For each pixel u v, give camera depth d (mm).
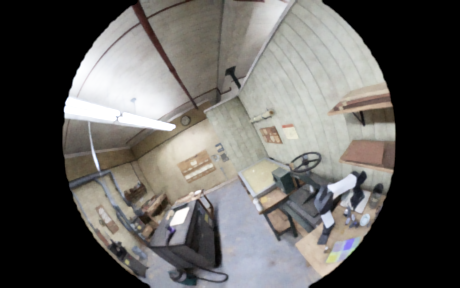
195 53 1576
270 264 830
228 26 1026
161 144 4067
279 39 686
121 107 1590
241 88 2067
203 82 2809
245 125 2547
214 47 1631
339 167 734
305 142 1155
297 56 662
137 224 1856
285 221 1347
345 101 327
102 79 685
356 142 437
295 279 332
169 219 1674
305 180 831
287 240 1133
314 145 1020
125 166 3115
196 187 4241
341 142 648
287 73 894
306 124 1015
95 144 1616
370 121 301
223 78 2526
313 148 1053
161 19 578
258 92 1614
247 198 2853
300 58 650
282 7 768
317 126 875
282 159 1962
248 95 1995
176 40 1077
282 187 1186
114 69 760
